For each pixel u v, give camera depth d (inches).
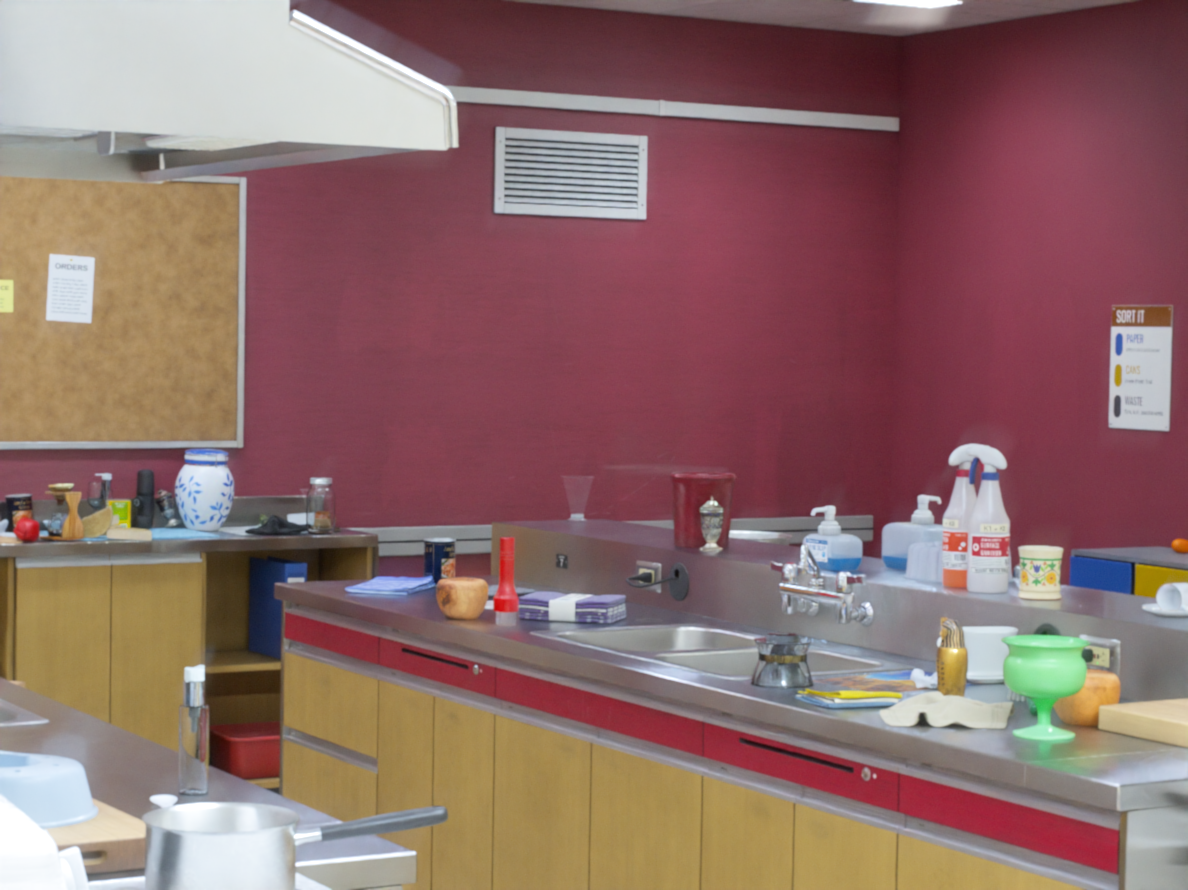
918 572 218.09
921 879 171.09
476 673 226.67
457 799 230.32
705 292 372.95
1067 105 355.28
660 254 368.81
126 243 328.15
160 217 330.26
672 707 199.49
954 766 166.52
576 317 362.39
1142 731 170.53
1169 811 155.02
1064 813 158.46
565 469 362.72
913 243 385.93
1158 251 339.69
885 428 390.33
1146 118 341.49
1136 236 343.36
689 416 372.63
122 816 128.73
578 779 211.20
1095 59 350.19
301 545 323.59
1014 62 365.11
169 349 331.75
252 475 339.01
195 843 112.51
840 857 179.12
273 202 338.59
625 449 367.49
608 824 207.00
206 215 333.37
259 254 337.96
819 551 226.00
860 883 177.09
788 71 378.28
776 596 229.13
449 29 350.22
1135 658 188.42
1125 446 345.56
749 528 377.31
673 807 198.32
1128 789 153.24
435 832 234.22
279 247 339.33
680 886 197.52
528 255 358.06
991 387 370.15
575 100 359.42
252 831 112.77
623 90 364.40
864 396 388.07
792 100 378.89
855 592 218.71
